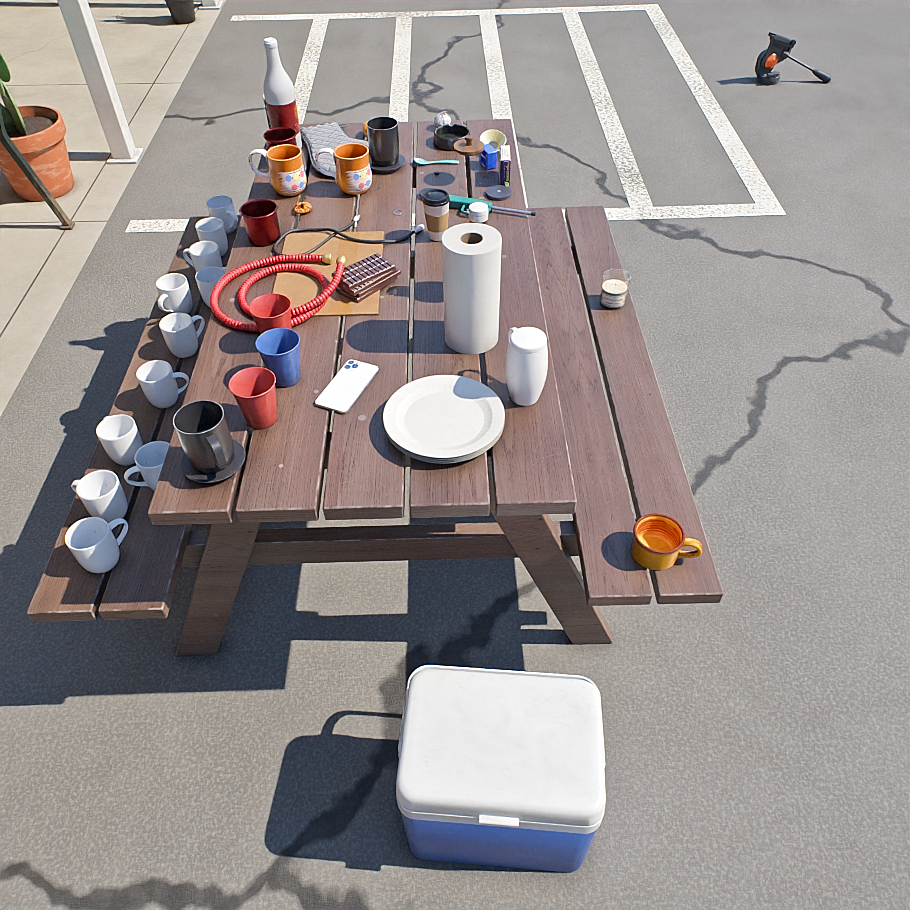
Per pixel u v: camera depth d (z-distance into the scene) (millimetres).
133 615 1521
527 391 1420
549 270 2285
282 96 2080
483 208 1562
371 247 1843
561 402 1891
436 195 1796
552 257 2333
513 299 1695
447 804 1342
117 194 3527
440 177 2084
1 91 3160
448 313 1524
